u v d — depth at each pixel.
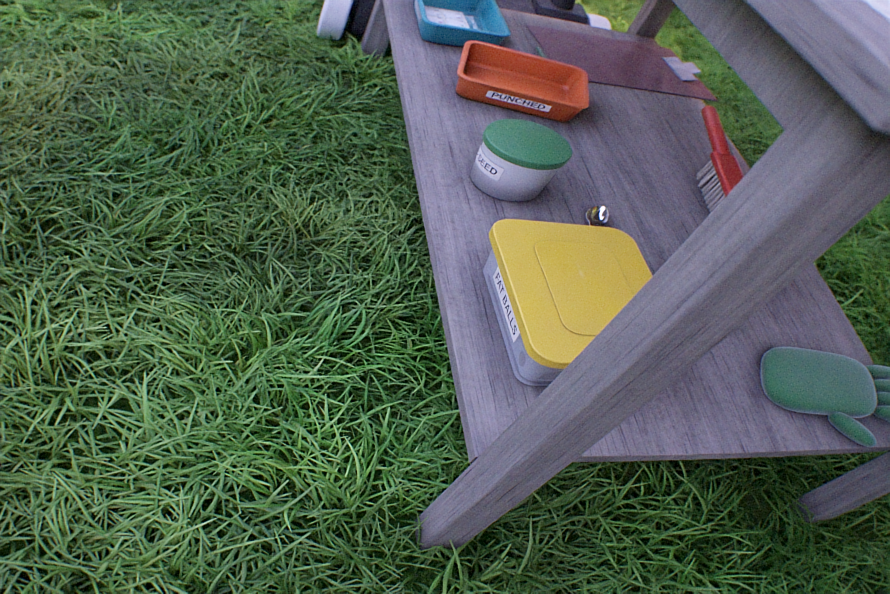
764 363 0.875
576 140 1.145
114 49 1.320
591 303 0.772
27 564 0.654
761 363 0.884
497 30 1.293
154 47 1.339
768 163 0.365
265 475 0.826
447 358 1.043
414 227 1.219
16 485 0.722
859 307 1.381
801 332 0.965
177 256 1.043
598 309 0.769
